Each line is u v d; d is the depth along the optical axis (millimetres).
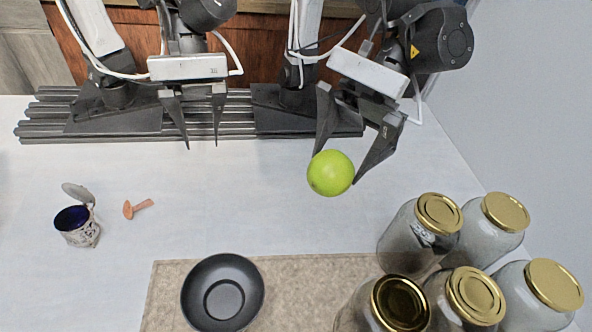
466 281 435
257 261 595
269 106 820
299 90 784
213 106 461
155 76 374
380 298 403
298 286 574
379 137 397
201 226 630
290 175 749
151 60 366
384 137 392
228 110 810
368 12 426
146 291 537
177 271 562
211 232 625
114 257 566
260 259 598
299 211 686
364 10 442
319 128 445
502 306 418
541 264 471
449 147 900
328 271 601
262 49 1354
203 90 456
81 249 568
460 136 885
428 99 1016
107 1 1080
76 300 513
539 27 654
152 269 558
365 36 1402
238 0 1159
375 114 400
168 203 654
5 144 694
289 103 807
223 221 644
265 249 617
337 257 623
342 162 437
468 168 853
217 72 392
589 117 571
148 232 606
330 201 716
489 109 785
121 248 579
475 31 818
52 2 1070
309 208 695
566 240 618
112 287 533
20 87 1430
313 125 809
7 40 1275
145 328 497
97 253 567
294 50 675
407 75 428
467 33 364
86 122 707
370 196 742
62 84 1457
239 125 779
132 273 553
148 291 533
